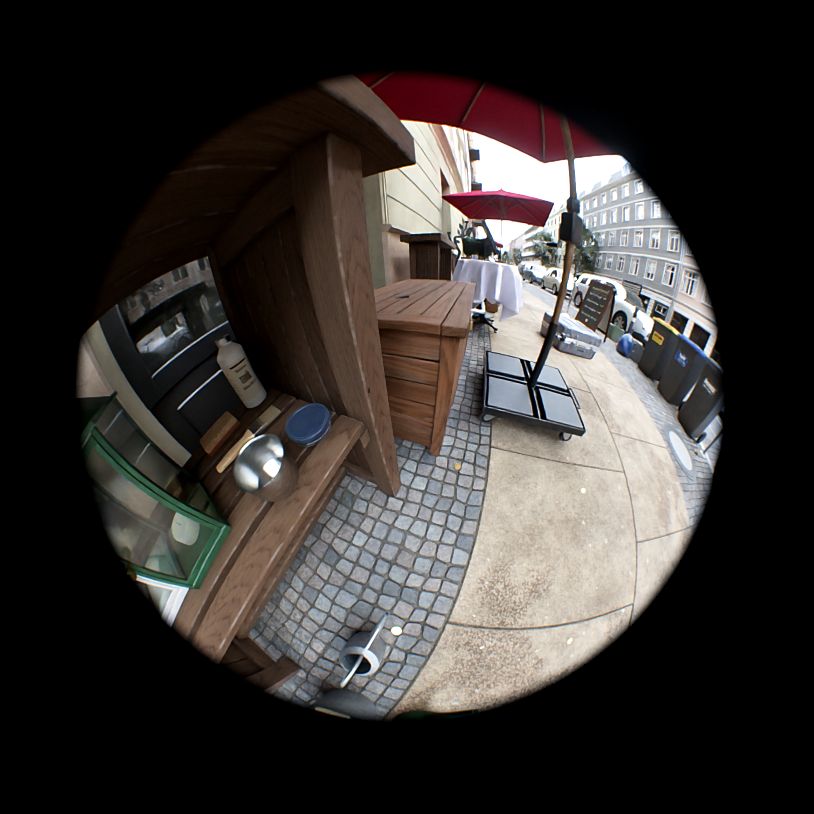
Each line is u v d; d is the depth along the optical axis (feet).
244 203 0.335
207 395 1.590
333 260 0.469
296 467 0.775
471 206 7.542
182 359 1.153
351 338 0.665
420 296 2.036
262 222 0.412
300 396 1.364
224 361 0.869
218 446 0.860
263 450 0.772
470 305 1.642
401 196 3.265
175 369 1.079
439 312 1.443
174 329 2.546
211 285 3.300
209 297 3.412
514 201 5.835
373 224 3.188
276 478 0.591
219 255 0.595
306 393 1.279
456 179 8.223
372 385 0.882
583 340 3.990
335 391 1.084
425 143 2.793
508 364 3.142
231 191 0.208
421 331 1.283
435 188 5.231
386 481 1.643
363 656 0.408
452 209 9.309
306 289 0.663
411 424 2.168
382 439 1.169
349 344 0.689
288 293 0.711
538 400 2.489
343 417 1.067
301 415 0.984
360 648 0.488
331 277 0.515
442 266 5.794
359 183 0.355
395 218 3.462
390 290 2.558
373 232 3.343
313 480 0.757
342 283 0.520
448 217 9.328
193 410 1.396
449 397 1.636
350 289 0.552
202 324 3.507
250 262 0.641
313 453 0.875
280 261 0.595
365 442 1.086
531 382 2.620
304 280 0.633
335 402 1.172
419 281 3.459
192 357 1.287
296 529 0.595
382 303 1.824
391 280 4.148
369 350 0.780
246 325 1.058
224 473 0.729
